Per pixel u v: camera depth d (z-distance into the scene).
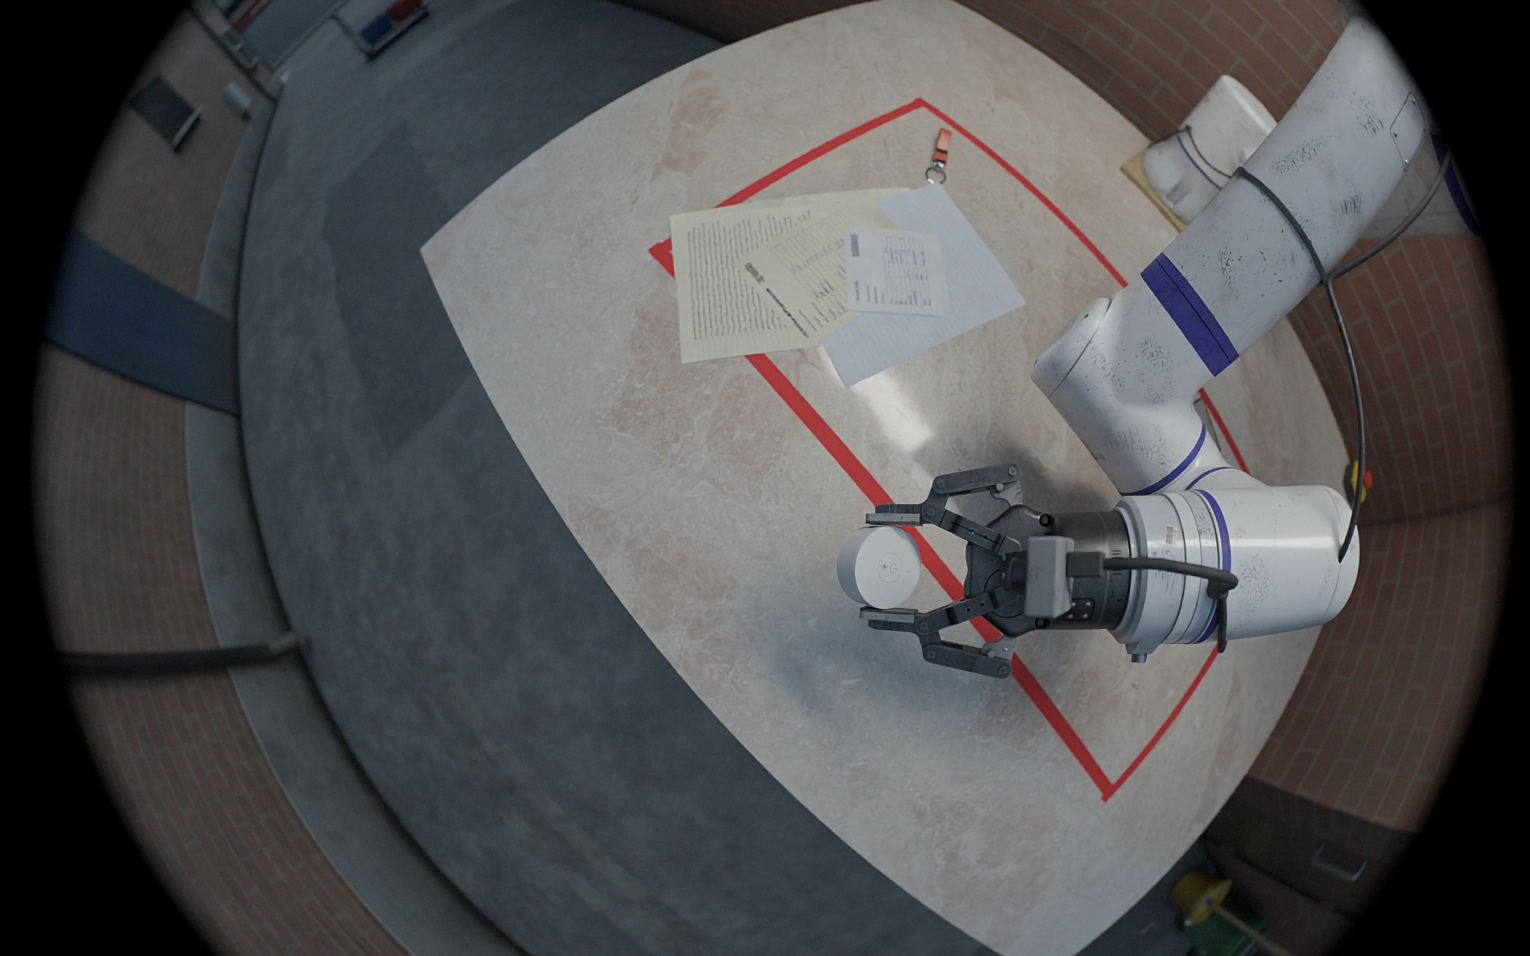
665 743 1.189
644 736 1.193
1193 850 0.963
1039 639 0.444
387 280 1.499
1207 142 0.376
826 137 0.562
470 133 1.647
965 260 0.521
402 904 0.741
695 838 1.128
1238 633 0.161
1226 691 0.409
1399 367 0.295
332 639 1.236
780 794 1.155
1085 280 0.518
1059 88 0.599
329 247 1.585
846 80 0.588
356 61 2.210
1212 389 0.489
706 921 1.057
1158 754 0.403
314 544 1.305
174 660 0.438
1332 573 0.117
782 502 0.477
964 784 0.417
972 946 0.985
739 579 0.465
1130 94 0.652
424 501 1.325
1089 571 0.168
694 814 1.145
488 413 1.371
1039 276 0.518
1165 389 0.240
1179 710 0.413
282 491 1.350
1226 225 0.163
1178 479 0.254
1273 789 0.418
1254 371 0.493
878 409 0.491
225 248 1.464
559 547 1.293
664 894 1.082
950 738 0.429
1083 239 0.530
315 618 1.250
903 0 0.654
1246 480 0.196
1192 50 0.402
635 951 1.017
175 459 0.815
